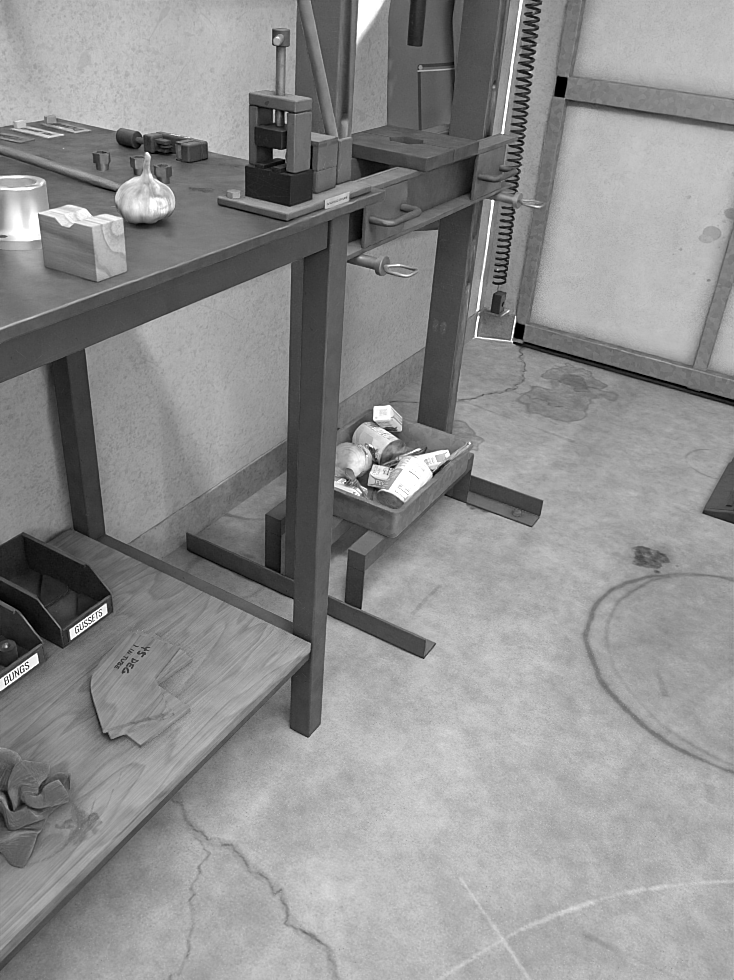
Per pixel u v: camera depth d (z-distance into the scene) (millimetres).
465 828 1370
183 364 1742
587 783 1460
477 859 1326
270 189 935
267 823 1354
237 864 1292
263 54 1645
